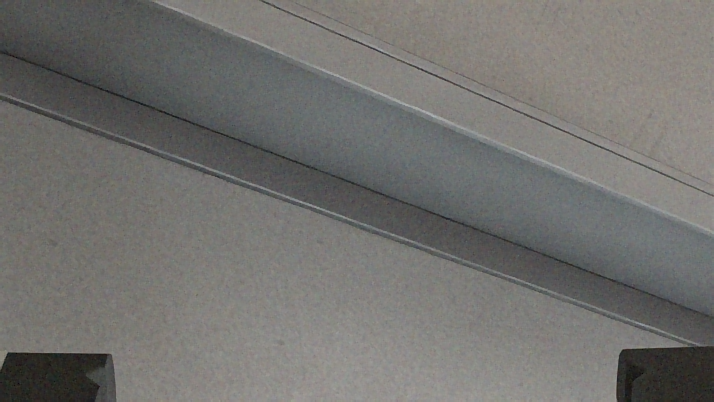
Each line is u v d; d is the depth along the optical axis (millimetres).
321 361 292
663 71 370
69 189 270
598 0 362
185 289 279
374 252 306
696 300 348
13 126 267
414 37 326
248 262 288
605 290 337
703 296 346
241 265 287
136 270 274
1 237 261
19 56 269
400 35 324
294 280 293
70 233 268
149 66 271
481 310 318
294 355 289
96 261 270
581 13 358
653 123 363
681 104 370
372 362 299
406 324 306
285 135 290
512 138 280
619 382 197
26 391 186
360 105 281
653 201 298
